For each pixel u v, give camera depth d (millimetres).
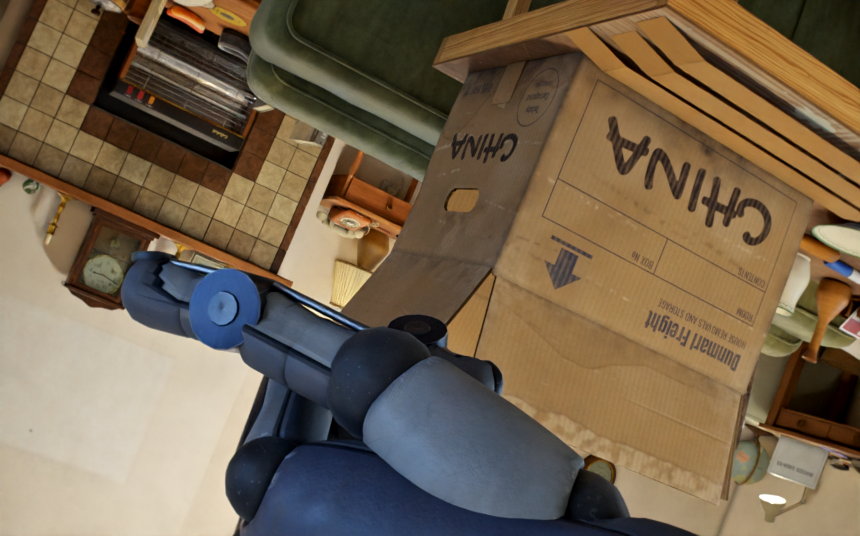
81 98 4120
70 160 4122
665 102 1210
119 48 4278
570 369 1205
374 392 196
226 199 4387
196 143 4436
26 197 4188
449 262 1269
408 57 1583
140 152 4229
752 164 1313
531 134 1222
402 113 1617
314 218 4998
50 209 4230
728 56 1052
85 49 4112
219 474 4903
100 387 4363
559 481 182
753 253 1326
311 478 189
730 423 1320
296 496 188
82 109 4125
